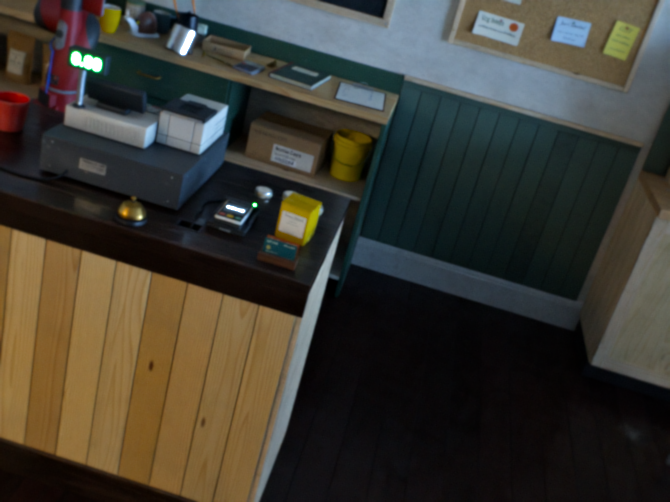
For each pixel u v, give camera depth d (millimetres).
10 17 4160
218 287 2151
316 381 3335
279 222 2260
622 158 3907
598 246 4092
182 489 2454
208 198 2397
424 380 3530
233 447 2359
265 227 2316
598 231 4062
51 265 2233
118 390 2354
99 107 2332
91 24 3175
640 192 3795
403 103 3992
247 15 3973
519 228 4129
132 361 2307
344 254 4180
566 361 3973
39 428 2460
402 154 4090
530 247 4156
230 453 2369
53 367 2364
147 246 2117
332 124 4076
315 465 2887
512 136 3959
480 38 3811
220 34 4015
